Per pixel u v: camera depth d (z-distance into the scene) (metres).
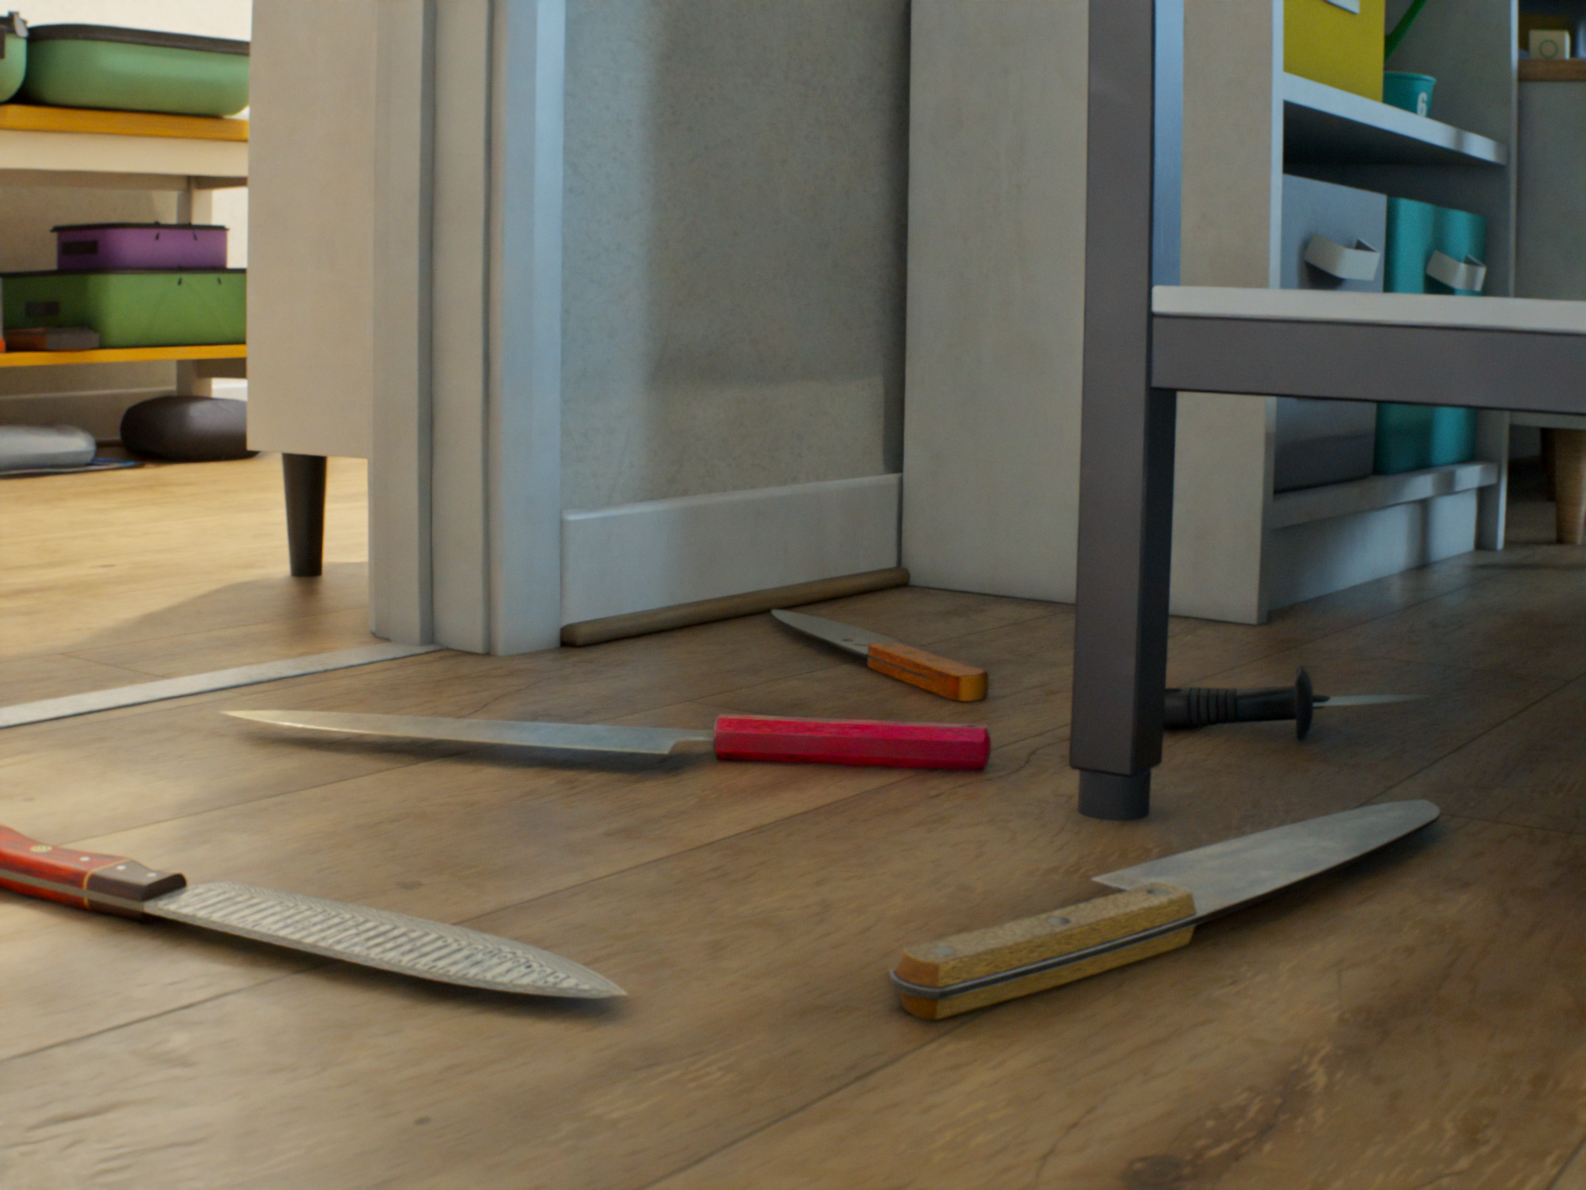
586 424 1.289
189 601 1.429
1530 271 1.861
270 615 1.372
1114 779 0.855
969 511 1.523
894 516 1.561
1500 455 1.857
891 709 1.089
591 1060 0.575
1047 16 1.435
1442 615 1.452
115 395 2.923
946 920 0.716
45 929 0.673
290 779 0.905
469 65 1.189
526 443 1.227
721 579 1.394
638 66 1.292
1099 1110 0.541
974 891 0.752
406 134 1.211
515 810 0.861
